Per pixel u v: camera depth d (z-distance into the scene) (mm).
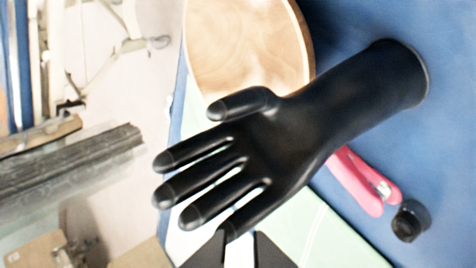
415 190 617
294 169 395
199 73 826
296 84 719
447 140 570
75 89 2307
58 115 2081
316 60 720
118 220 3939
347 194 717
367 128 489
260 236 205
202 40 830
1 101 1942
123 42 2344
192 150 366
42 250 3985
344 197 723
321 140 427
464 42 530
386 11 605
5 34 1756
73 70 4236
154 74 2861
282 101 438
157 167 344
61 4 1880
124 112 3385
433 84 572
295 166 398
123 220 3832
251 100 392
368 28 633
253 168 382
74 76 4243
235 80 818
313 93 468
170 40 2587
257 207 355
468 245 570
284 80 763
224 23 823
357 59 543
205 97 808
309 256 803
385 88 512
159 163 345
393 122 628
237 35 829
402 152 624
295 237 826
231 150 387
